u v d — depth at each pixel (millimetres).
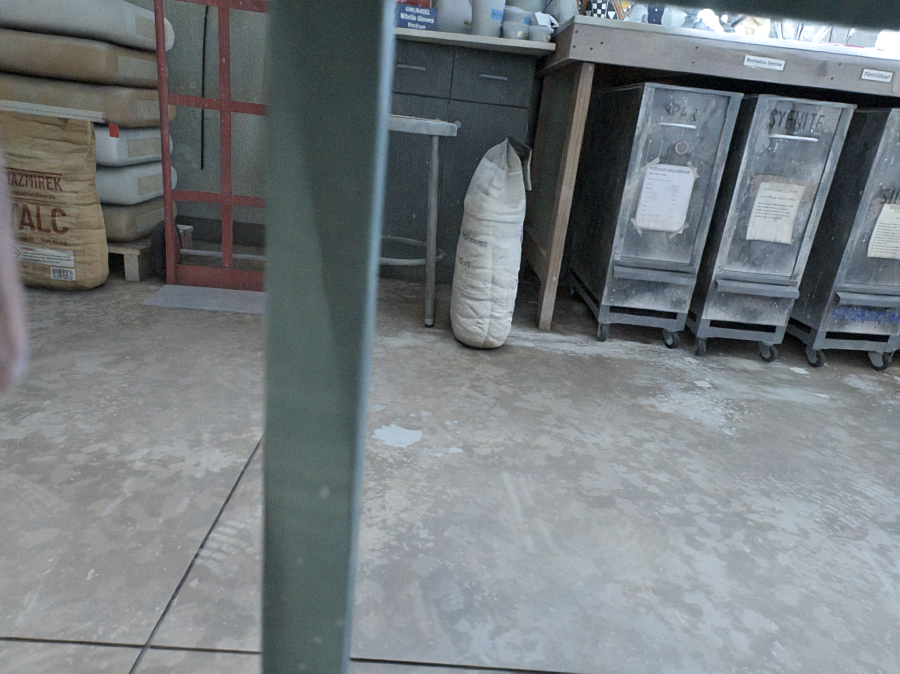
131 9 1878
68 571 834
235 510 990
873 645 870
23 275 1859
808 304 1978
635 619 863
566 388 1602
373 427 1295
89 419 1203
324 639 236
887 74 1763
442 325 1973
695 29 1712
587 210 2250
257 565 881
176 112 2525
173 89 2496
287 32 167
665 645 825
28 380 1326
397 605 838
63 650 721
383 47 170
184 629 765
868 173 1781
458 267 1780
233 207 2654
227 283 2059
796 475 1303
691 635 847
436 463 1188
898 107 2128
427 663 758
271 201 182
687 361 1905
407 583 879
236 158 2588
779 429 1510
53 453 1085
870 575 1016
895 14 191
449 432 1310
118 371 1412
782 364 1978
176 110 2522
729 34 1717
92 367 1417
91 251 1857
